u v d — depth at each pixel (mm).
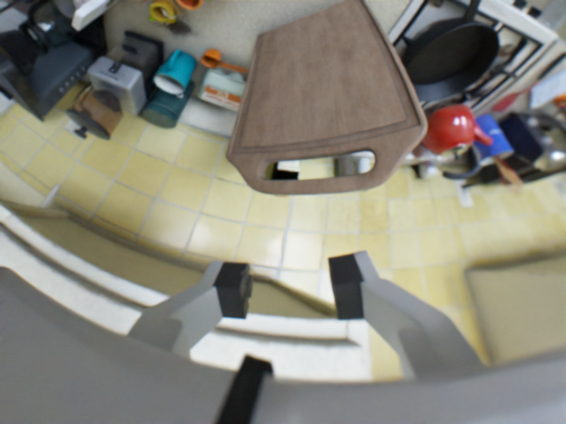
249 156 211
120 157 452
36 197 287
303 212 366
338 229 311
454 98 415
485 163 300
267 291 156
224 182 440
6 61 306
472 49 304
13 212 129
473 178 348
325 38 320
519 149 243
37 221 164
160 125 529
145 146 497
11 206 141
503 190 264
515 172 217
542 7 694
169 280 146
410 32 377
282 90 281
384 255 220
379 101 176
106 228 279
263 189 162
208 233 312
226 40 498
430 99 357
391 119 151
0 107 439
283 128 223
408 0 331
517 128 283
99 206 323
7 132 398
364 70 222
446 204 299
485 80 336
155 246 266
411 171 439
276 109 256
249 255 265
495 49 250
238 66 496
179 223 327
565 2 529
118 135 507
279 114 246
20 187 291
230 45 503
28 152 377
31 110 367
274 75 319
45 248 104
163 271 176
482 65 284
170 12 454
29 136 417
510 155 260
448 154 326
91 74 434
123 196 361
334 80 240
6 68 300
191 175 447
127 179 404
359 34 278
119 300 75
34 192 296
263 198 405
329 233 305
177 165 467
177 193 397
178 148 511
